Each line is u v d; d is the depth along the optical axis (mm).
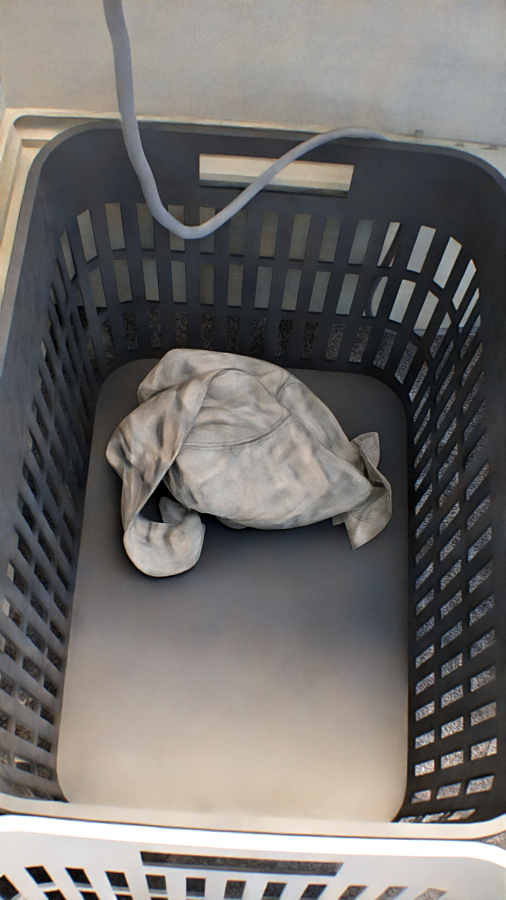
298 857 580
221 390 866
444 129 822
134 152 471
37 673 860
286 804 821
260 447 870
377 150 784
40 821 570
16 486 723
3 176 813
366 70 775
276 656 872
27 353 744
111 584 891
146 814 575
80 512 906
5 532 699
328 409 934
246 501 858
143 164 483
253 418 871
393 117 815
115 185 822
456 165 789
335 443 925
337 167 849
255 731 845
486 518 745
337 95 799
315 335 1008
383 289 966
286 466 874
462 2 712
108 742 835
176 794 820
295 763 835
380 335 945
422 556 919
